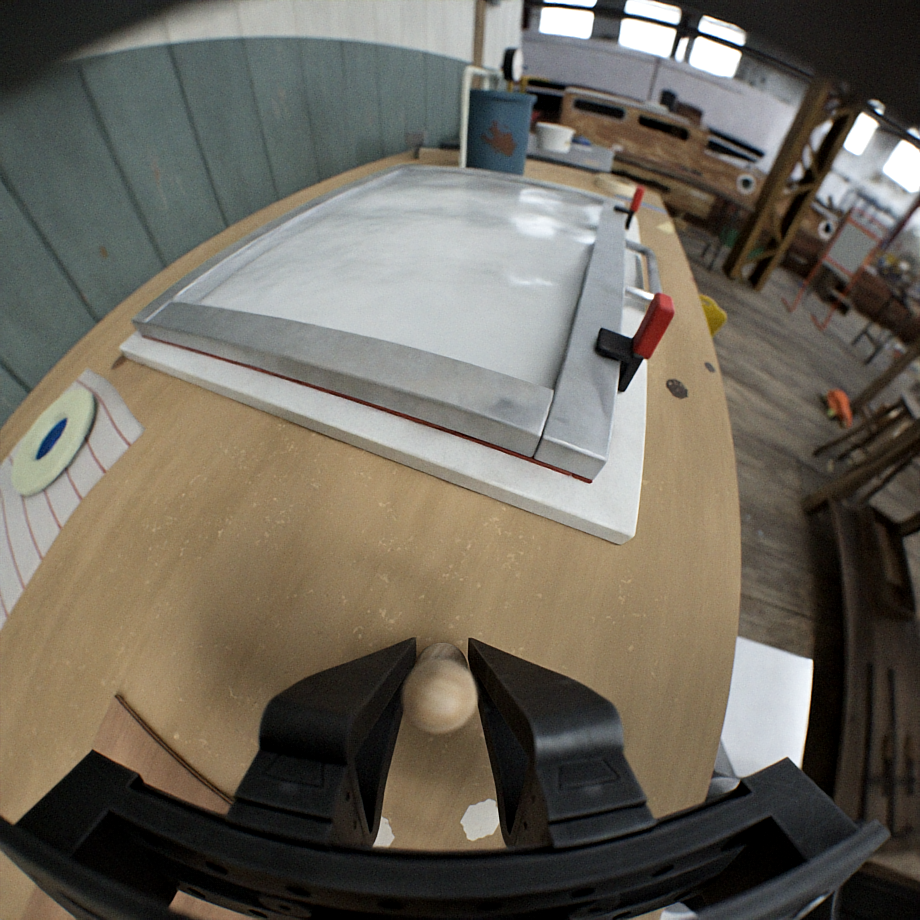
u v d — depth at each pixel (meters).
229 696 0.124
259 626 0.144
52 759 0.082
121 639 0.130
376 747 0.079
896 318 2.646
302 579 0.158
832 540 1.056
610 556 0.167
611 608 0.153
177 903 0.058
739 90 4.426
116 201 0.250
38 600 0.130
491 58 0.841
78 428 0.188
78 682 0.111
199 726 0.114
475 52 0.739
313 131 0.477
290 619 0.147
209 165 0.344
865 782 0.389
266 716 0.053
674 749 0.114
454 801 0.107
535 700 0.065
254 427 0.206
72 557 0.149
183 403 0.219
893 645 0.615
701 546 0.169
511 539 0.172
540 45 5.113
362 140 0.606
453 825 0.101
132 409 0.217
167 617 0.140
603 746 0.051
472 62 0.764
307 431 0.205
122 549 0.157
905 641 0.610
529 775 0.052
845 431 1.450
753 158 6.131
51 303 0.233
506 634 0.147
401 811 0.104
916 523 0.763
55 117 0.124
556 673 0.080
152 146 0.248
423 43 0.537
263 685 0.129
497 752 0.079
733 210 2.911
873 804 0.347
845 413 1.417
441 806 0.106
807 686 0.247
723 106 5.094
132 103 0.186
